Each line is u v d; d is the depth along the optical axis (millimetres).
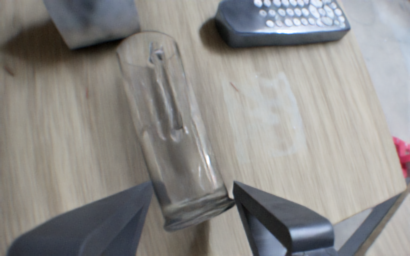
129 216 90
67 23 107
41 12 127
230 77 185
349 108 245
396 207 269
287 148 197
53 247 51
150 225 138
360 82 265
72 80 130
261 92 196
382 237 240
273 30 188
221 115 175
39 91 120
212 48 182
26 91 117
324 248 83
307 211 95
